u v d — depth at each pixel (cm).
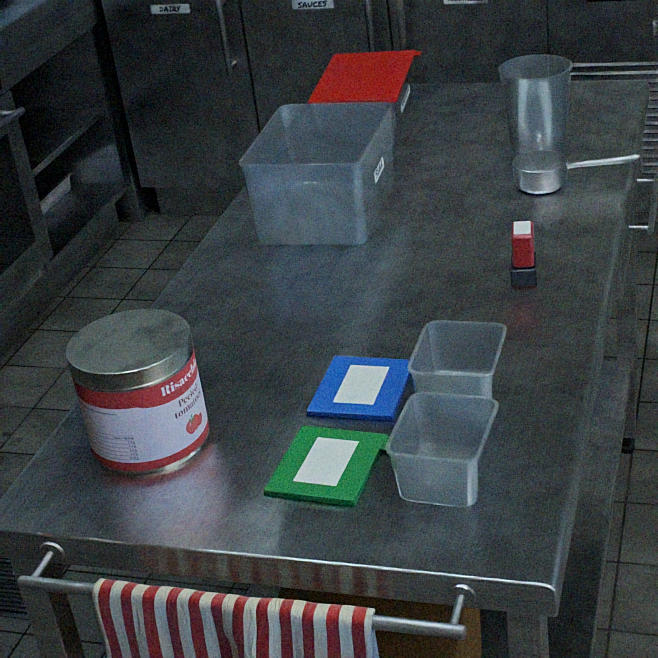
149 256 415.1
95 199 417.1
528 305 181.3
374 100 232.3
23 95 417.8
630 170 217.6
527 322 177.2
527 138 234.3
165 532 146.0
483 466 149.8
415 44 373.8
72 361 152.3
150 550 144.7
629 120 236.1
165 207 441.1
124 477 156.3
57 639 161.0
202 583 272.5
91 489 155.0
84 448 162.9
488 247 198.3
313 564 138.7
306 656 137.1
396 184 223.3
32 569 155.2
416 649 186.2
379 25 373.8
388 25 373.1
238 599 136.6
